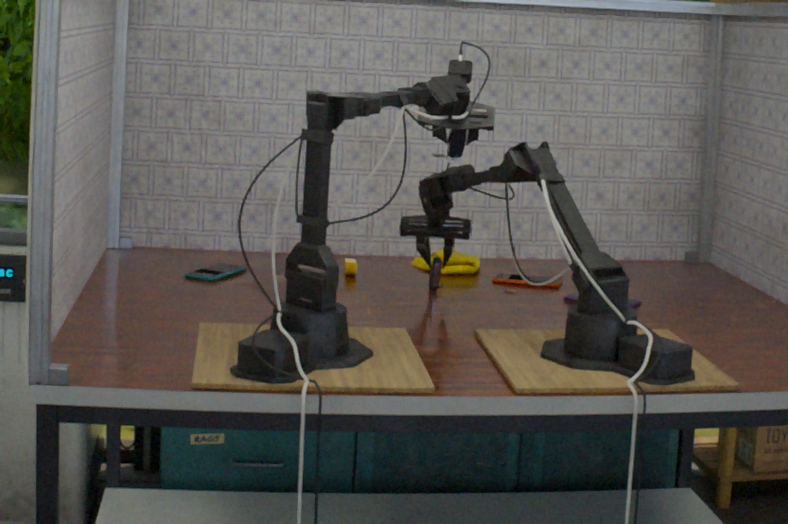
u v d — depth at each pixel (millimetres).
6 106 8324
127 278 2654
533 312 2564
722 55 3182
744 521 3482
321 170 2111
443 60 3110
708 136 3176
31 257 1865
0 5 8240
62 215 2198
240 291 2610
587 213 3161
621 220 3174
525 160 2364
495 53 3128
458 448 3235
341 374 2008
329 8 3070
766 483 3803
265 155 3047
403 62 3096
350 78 3077
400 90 2307
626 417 2008
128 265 2787
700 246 3175
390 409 1943
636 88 3180
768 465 3629
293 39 3058
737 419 2036
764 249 2846
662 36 3190
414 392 1960
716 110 3181
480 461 3245
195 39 3024
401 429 1955
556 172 2347
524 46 3139
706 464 3693
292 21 3058
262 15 3047
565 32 3154
